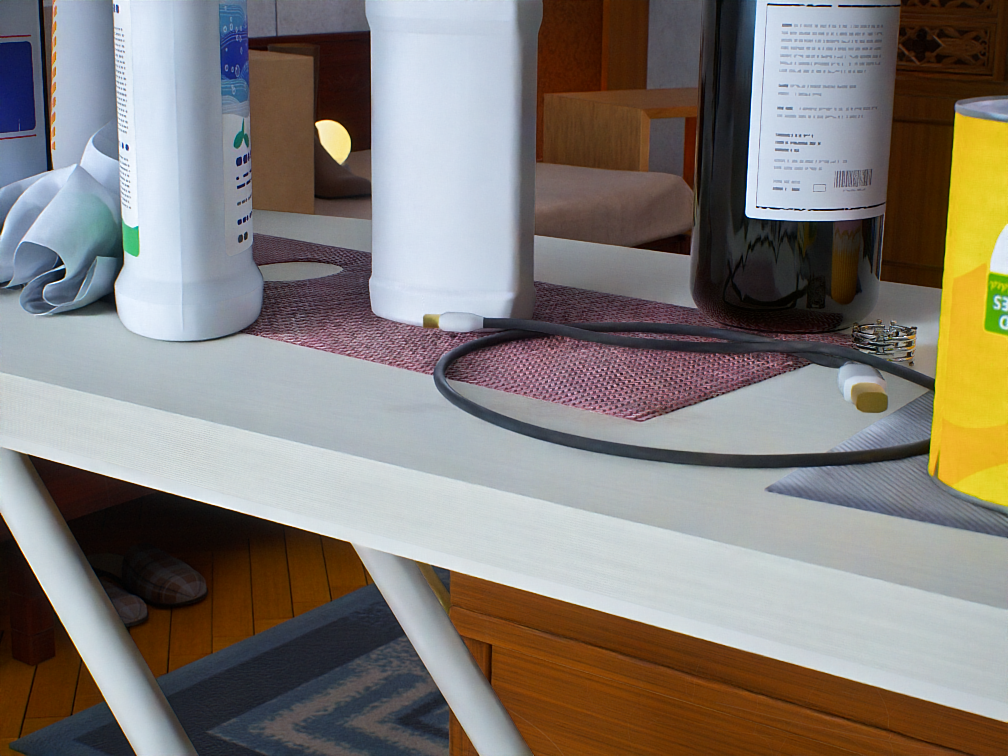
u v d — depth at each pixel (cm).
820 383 58.7
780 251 64.0
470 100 63.3
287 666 242.6
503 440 51.7
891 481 48.0
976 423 45.7
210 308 63.1
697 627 45.6
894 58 64.3
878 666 41.4
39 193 68.1
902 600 40.6
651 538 44.5
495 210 64.2
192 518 304.9
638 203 346.5
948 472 46.9
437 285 65.4
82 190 66.7
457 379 58.4
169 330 62.9
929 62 454.6
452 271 65.0
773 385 58.4
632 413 54.5
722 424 53.7
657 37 506.9
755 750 95.6
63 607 71.5
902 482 47.9
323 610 262.7
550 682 103.2
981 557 42.5
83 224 66.0
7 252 67.9
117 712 70.8
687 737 98.1
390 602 84.1
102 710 228.3
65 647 249.9
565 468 49.1
